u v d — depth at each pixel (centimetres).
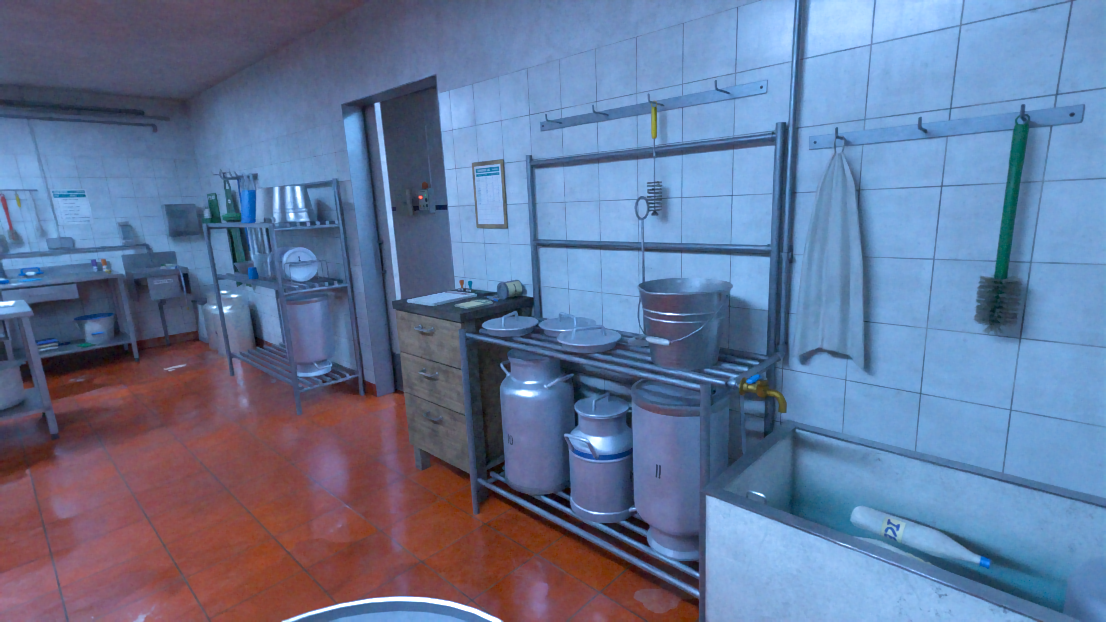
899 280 161.1
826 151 168.2
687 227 205.5
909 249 158.1
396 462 306.3
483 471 260.8
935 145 149.8
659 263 216.9
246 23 356.1
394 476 290.7
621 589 200.4
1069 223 135.0
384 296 406.3
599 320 244.3
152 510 270.9
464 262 306.0
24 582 223.9
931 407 161.6
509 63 253.9
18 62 433.3
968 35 141.4
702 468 160.3
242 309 547.2
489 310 251.0
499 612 192.1
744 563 143.0
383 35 319.7
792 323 184.8
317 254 439.1
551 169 247.8
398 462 306.2
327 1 322.7
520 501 232.3
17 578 226.7
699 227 202.0
